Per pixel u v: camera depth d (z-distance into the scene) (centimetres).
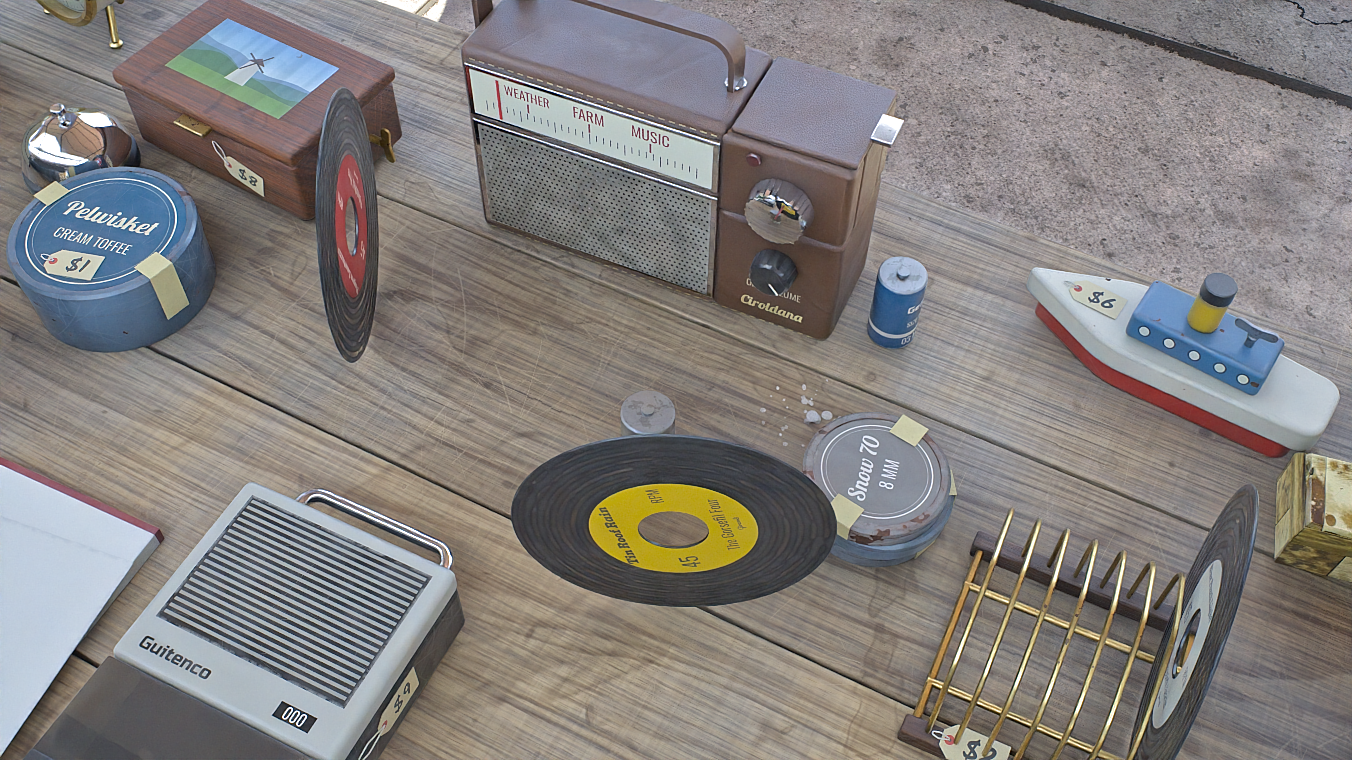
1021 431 85.8
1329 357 90.1
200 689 67.3
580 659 75.4
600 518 70.0
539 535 71.7
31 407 85.7
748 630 77.2
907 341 89.6
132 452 83.7
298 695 67.2
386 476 82.9
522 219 93.2
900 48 230.0
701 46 83.7
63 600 75.8
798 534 70.4
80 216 88.5
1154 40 232.6
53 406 85.8
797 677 74.9
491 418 85.8
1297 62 229.7
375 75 95.1
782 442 85.0
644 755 72.0
